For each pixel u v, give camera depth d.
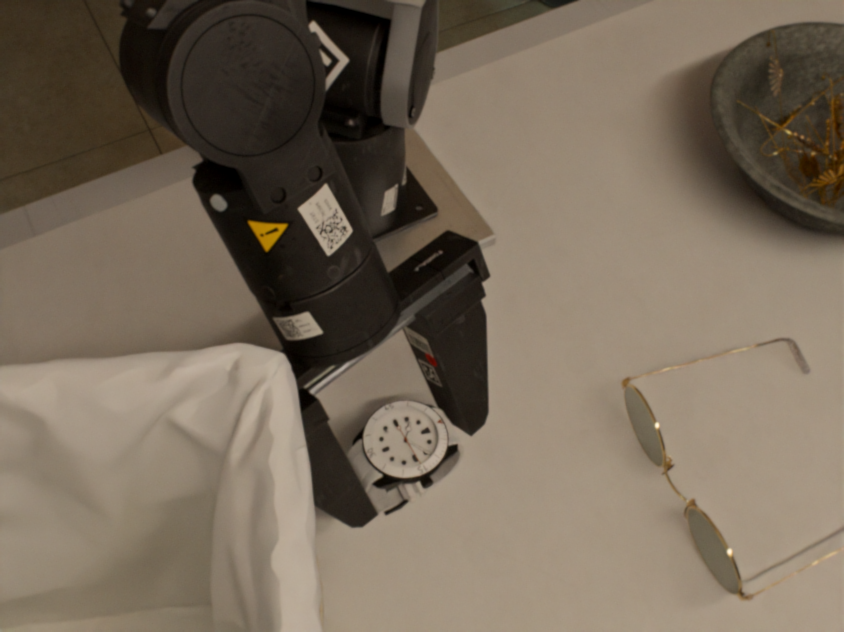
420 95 0.492
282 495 0.272
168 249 0.585
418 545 0.481
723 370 0.545
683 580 0.474
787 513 0.496
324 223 0.356
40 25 1.947
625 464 0.509
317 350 0.386
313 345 0.385
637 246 0.595
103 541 0.351
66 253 0.582
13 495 0.336
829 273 0.586
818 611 0.467
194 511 0.357
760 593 0.471
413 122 0.498
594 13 0.728
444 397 0.463
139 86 0.332
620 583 0.472
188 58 0.299
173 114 0.303
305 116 0.327
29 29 1.939
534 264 0.585
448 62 0.693
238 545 0.282
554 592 0.469
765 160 0.625
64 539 0.357
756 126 0.633
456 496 0.497
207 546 0.374
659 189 0.623
